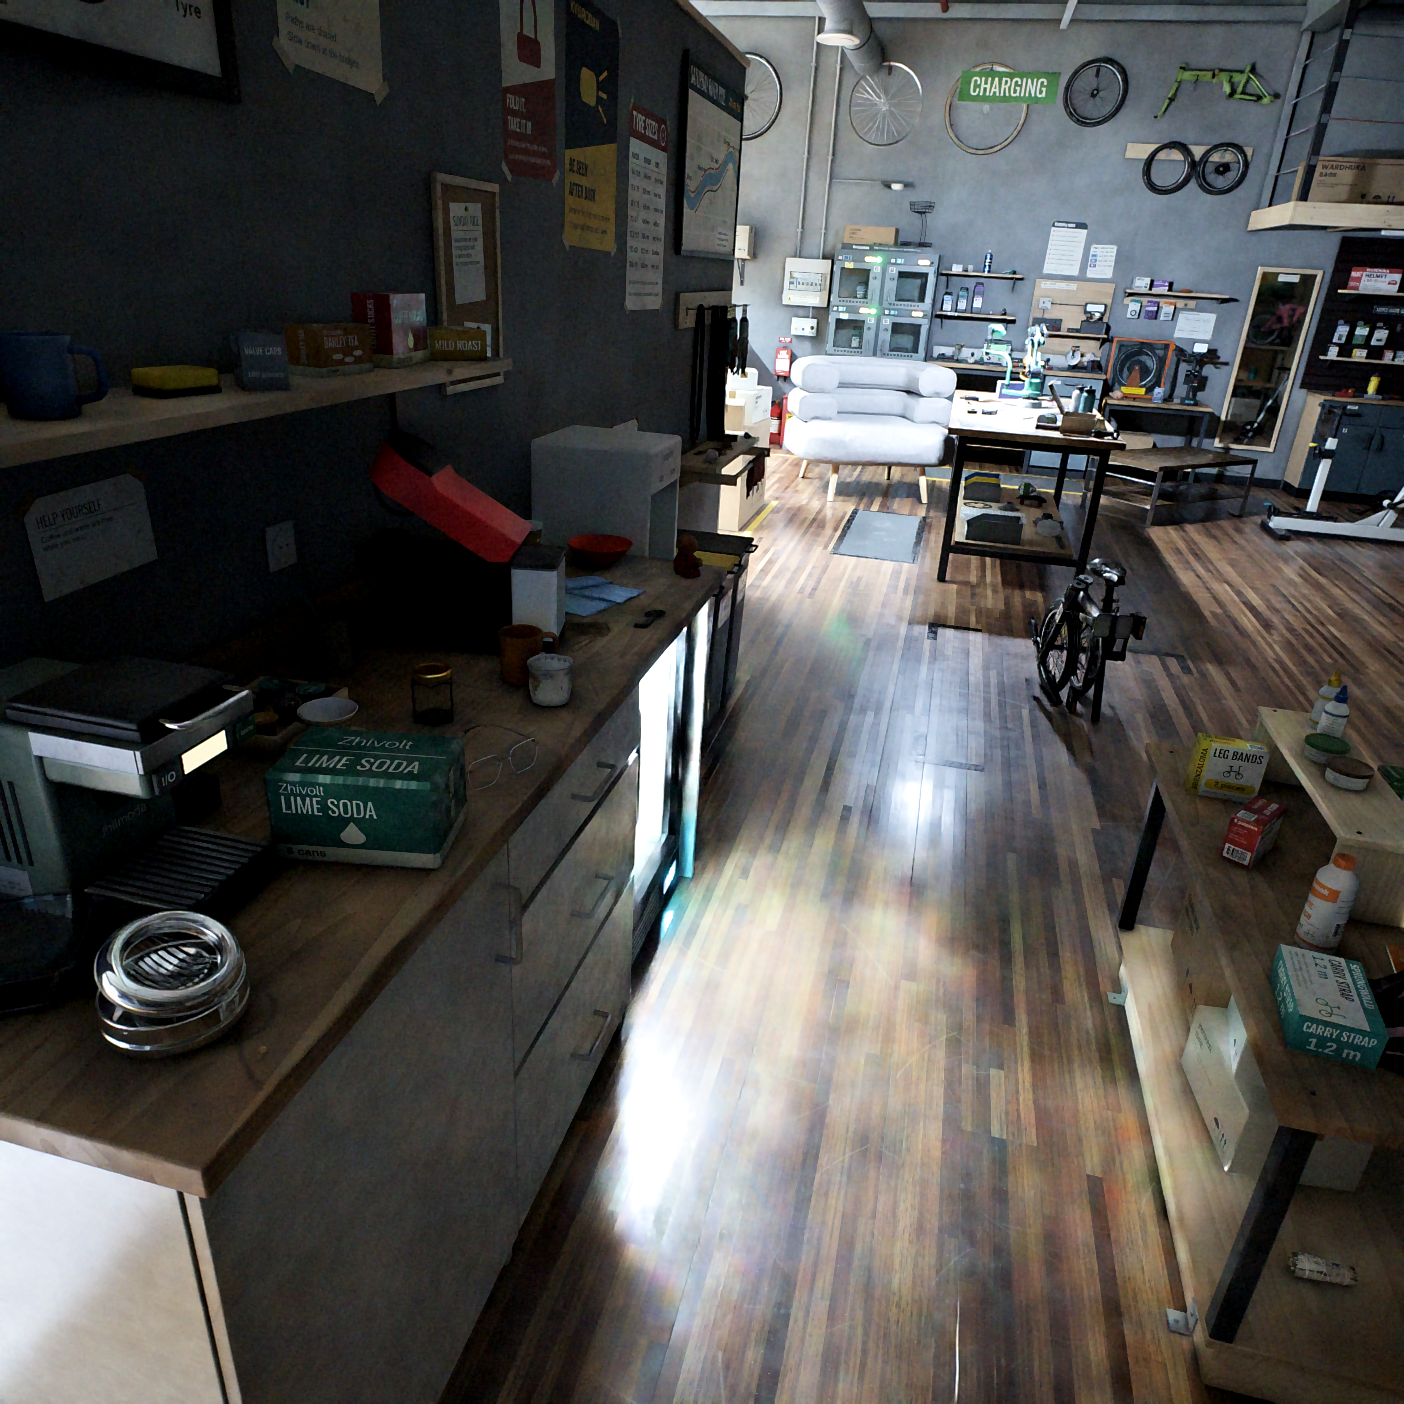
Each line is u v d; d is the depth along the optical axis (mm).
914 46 8449
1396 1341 1516
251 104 1513
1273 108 8027
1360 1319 1545
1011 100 7296
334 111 1703
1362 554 6873
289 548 1742
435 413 2184
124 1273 884
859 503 7458
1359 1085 1339
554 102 2532
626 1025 2244
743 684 4109
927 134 8669
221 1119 836
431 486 1710
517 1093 1557
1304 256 8350
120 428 1092
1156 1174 1949
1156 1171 1956
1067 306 8892
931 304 8752
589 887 1773
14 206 1168
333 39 1672
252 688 1578
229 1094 861
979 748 3676
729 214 4372
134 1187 830
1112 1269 1755
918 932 2624
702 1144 1953
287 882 1149
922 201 8574
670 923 2598
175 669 1052
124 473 1382
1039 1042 2270
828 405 7452
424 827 1159
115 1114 835
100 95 1257
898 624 4928
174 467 1470
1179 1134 1864
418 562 1764
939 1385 1554
